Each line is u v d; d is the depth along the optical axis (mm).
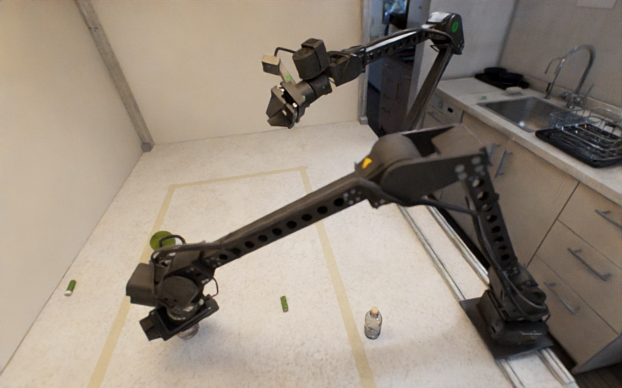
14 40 813
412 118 977
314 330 690
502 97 1825
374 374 608
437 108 2106
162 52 1300
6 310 677
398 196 368
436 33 783
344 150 1396
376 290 769
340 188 366
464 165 342
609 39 1464
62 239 874
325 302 748
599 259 1143
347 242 913
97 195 1068
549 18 1750
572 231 1237
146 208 1102
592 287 1188
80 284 831
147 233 990
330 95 1565
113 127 1243
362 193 395
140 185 1233
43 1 947
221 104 1485
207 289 797
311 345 662
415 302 736
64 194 910
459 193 1997
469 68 2174
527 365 608
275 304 750
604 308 1153
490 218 475
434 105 2138
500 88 1948
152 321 576
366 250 883
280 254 886
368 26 1361
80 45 1104
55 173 887
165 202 1127
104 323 730
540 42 1830
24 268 738
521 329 578
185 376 622
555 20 1717
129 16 1202
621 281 1077
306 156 1366
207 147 1491
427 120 2268
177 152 1462
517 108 1811
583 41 1584
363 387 590
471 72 2196
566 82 1708
